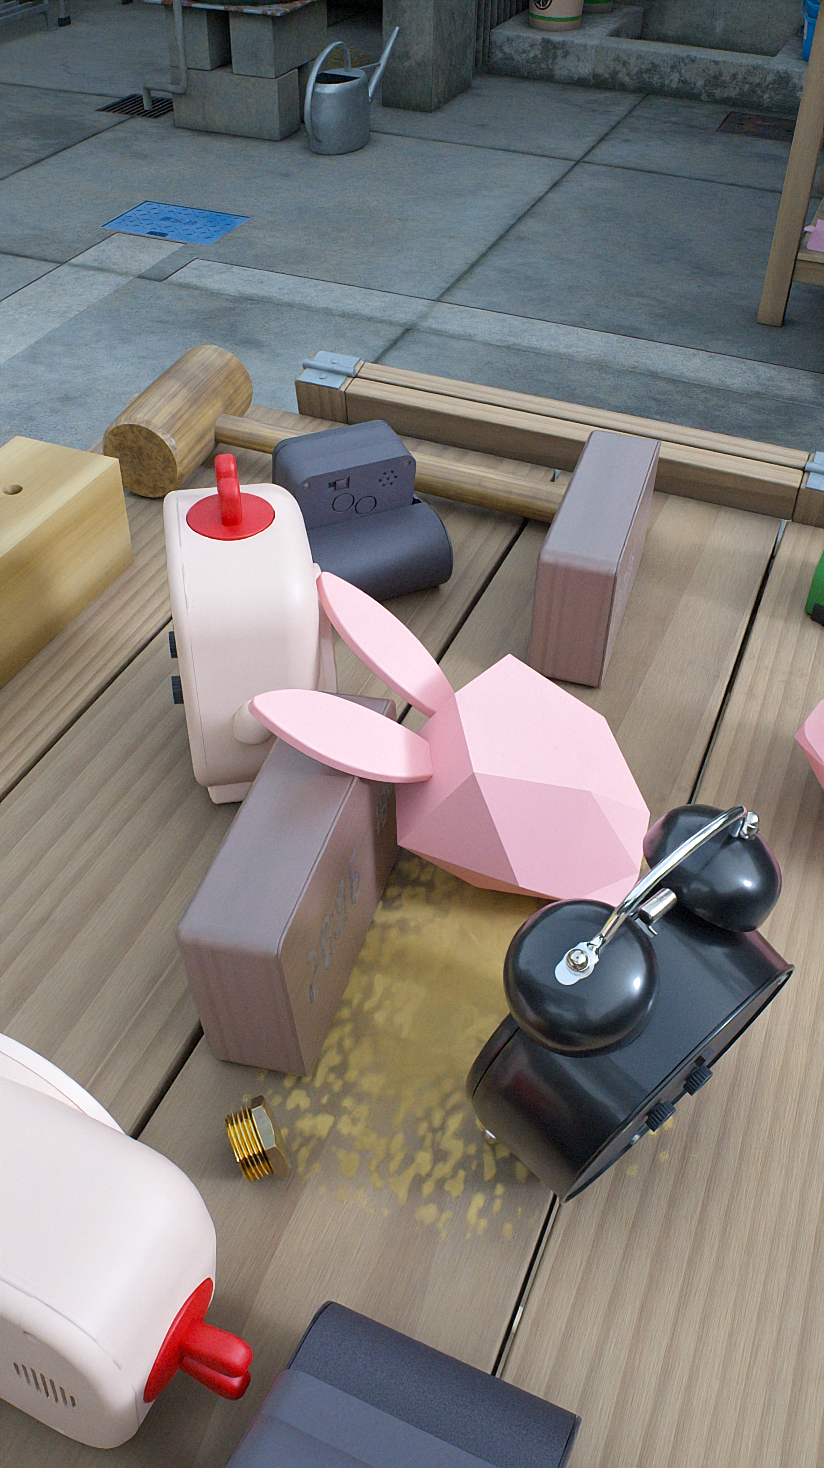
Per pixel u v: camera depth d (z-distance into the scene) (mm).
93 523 692
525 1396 356
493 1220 438
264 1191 444
